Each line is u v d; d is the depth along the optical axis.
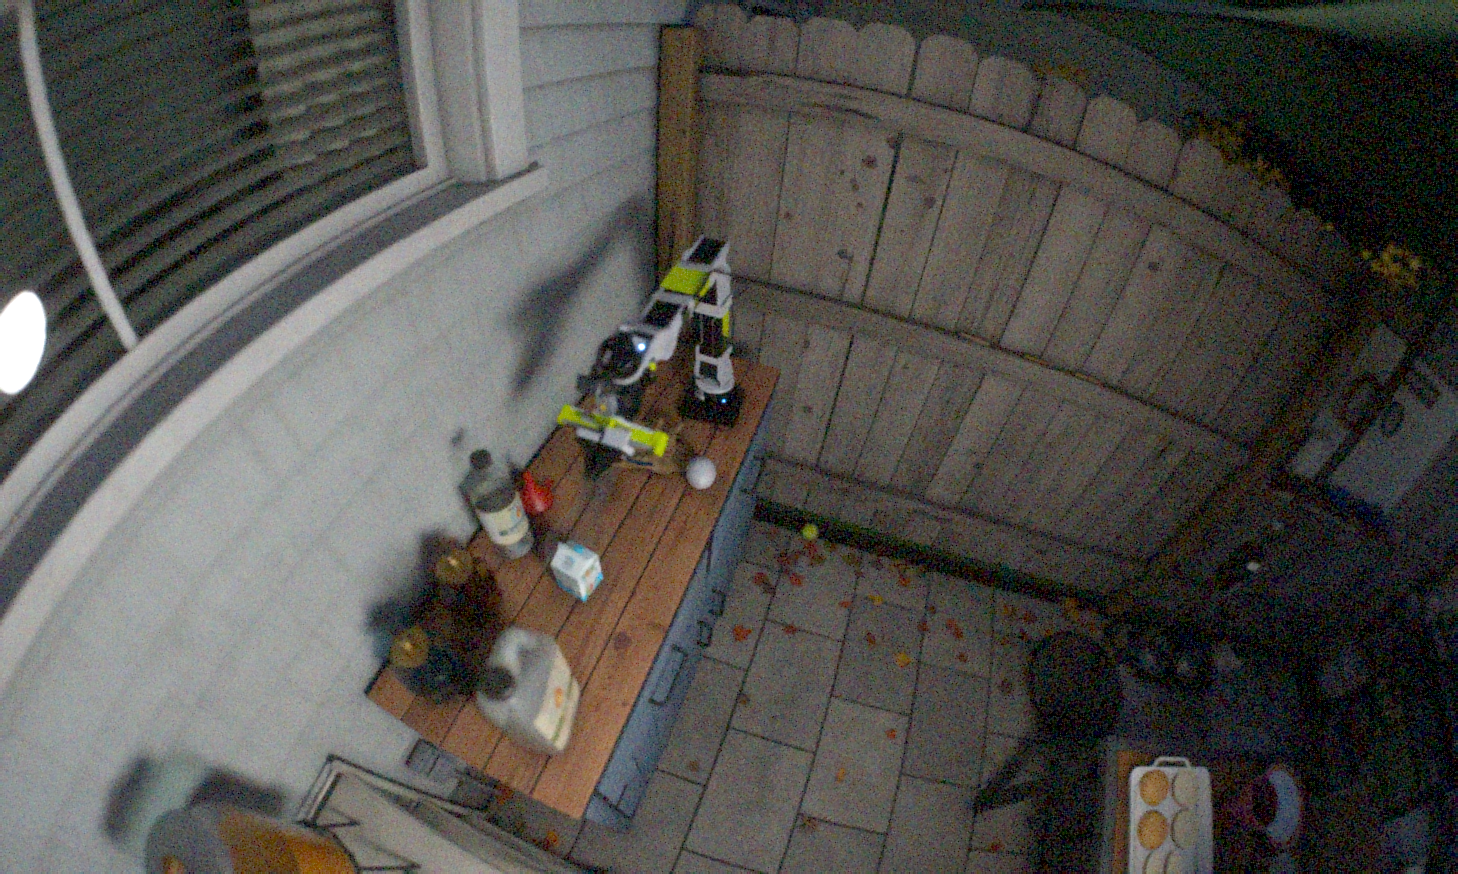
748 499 1.534
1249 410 1.121
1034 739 1.509
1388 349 0.667
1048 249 1.145
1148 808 0.720
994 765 1.451
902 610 1.905
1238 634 1.547
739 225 1.429
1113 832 0.702
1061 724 1.492
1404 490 0.819
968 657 1.760
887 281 1.395
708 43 1.075
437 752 0.910
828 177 1.244
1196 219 0.867
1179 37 0.753
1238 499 1.244
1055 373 1.336
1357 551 1.128
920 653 1.787
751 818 1.351
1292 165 3.661
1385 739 0.989
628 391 0.791
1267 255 0.805
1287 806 0.593
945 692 1.661
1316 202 3.448
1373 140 0.441
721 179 1.345
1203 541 1.416
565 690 0.686
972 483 1.779
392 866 0.505
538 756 0.703
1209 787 0.698
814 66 1.046
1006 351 1.374
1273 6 2.154
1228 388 1.122
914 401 1.639
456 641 0.825
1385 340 0.663
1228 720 1.422
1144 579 1.681
